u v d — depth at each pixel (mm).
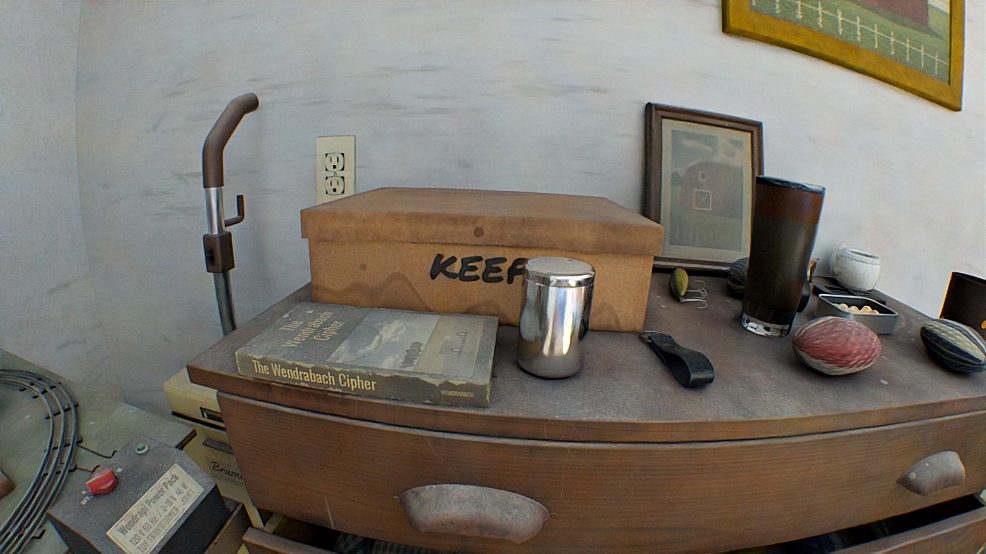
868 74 493
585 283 266
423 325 324
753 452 236
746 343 345
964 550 228
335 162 644
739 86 550
